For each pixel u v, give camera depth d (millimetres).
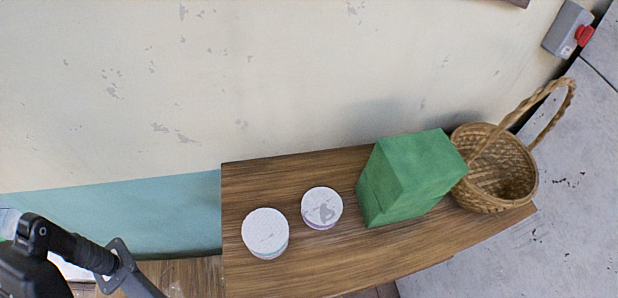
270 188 387
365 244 340
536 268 471
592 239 321
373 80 341
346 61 305
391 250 336
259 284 291
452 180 278
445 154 282
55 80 198
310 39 268
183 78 264
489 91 425
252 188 384
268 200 373
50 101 214
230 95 304
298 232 345
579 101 353
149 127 306
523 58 364
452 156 281
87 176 345
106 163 335
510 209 390
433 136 300
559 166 420
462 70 361
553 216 435
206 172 423
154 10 192
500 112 503
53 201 371
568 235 387
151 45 219
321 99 349
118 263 226
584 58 321
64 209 405
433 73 354
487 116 501
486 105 463
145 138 320
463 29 293
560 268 396
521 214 383
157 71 246
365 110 390
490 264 649
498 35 311
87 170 333
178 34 221
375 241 344
